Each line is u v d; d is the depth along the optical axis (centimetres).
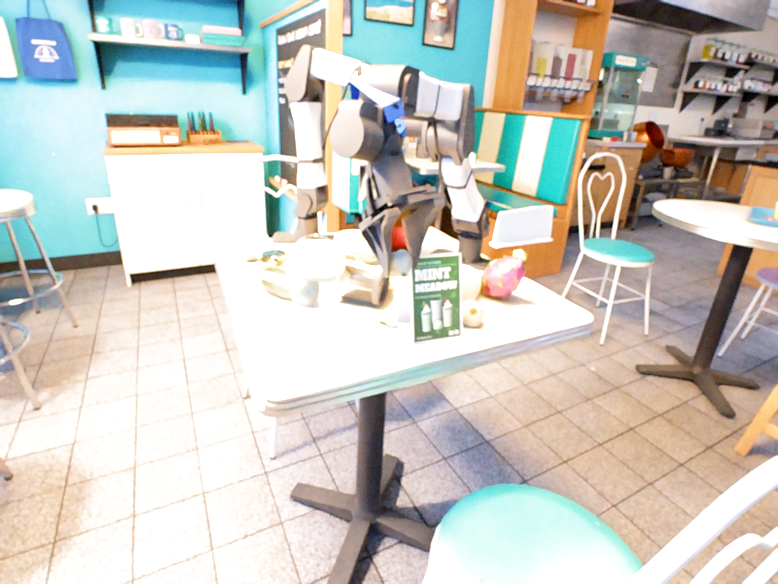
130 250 263.1
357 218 202.4
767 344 242.2
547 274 324.7
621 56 399.3
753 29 453.0
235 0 280.4
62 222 280.7
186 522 126.0
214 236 283.8
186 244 277.3
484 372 204.5
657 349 231.4
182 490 136.1
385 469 143.0
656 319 265.2
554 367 211.0
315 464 148.8
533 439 164.6
